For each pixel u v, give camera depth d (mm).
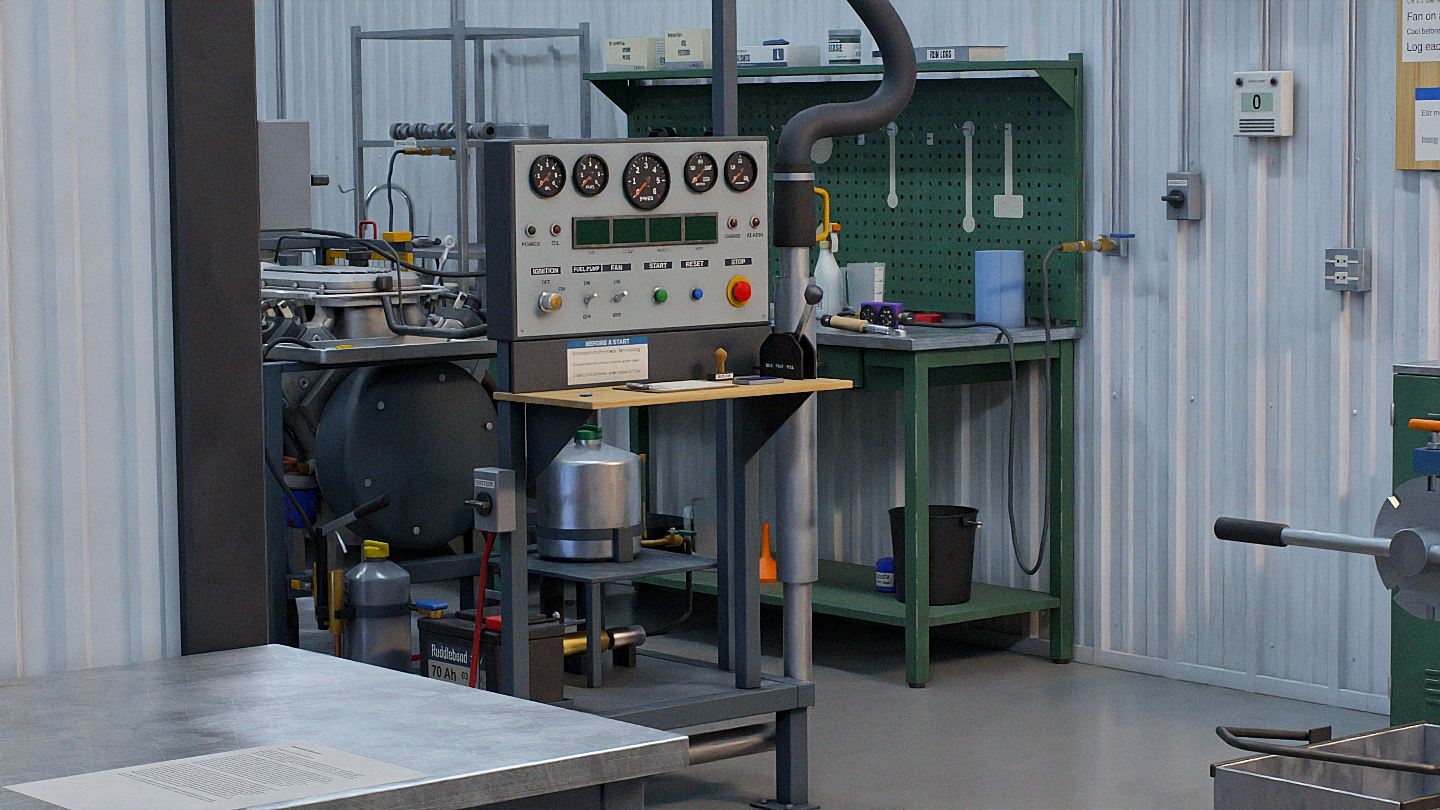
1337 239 7706
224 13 3327
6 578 3205
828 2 9061
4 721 2972
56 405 3247
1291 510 7899
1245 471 8006
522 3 10204
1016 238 8503
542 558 6954
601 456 6879
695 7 9539
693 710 6482
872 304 8310
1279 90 7757
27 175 3215
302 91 11237
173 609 3355
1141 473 8279
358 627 6606
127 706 3043
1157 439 8226
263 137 3378
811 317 6724
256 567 3394
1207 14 7996
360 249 7592
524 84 10227
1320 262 7777
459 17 10466
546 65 10138
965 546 8318
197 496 3342
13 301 3214
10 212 3205
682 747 2866
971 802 6759
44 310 3236
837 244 8722
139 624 3324
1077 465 8445
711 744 6640
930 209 8823
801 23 9186
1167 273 8164
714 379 6383
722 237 6450
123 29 3269
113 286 3286
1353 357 7718
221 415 3355
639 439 9780
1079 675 8279
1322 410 7803
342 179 11076
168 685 3155
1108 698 7949
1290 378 7873
